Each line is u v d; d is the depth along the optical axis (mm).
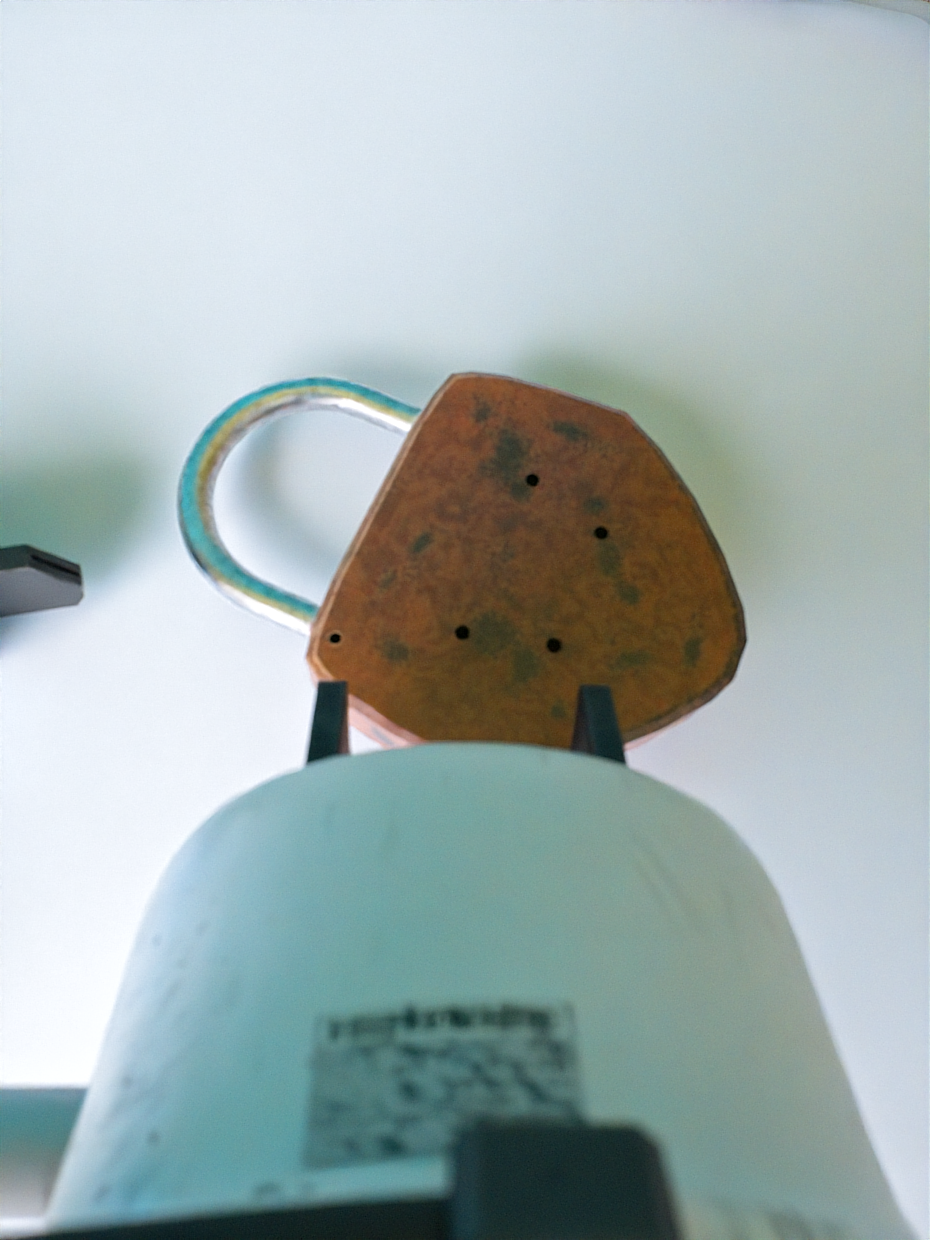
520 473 166
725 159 217
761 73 227
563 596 159
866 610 183
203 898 90
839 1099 79
